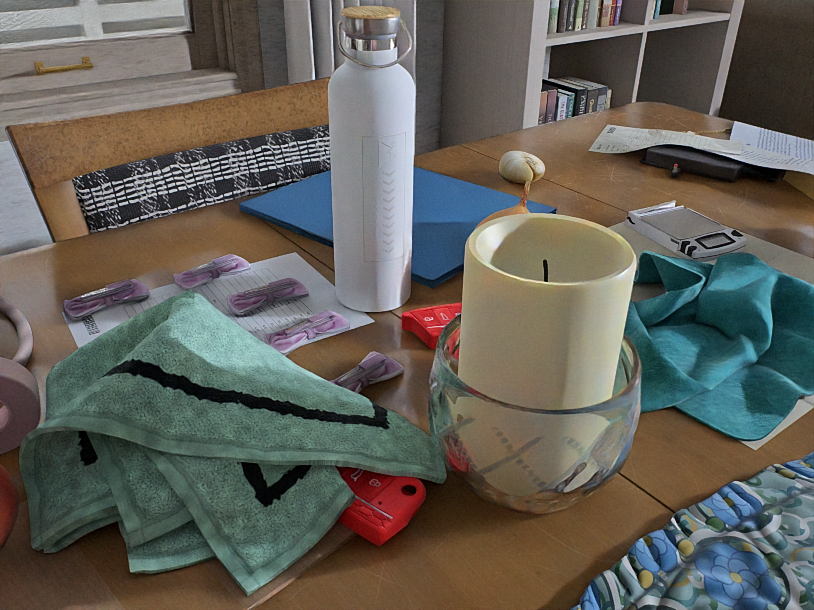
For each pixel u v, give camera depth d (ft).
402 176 2.056
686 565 1.418
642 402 1.818
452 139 6.507
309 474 1.507
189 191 2.987
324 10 5.076
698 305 2.149
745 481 1.607
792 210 2.970
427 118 6.548
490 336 1.347
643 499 1.582
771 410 1.827
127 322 1.740
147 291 2.289
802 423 1.808
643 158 3.460
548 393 1.355
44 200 2.659
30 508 1.459
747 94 7.663
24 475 1.482
